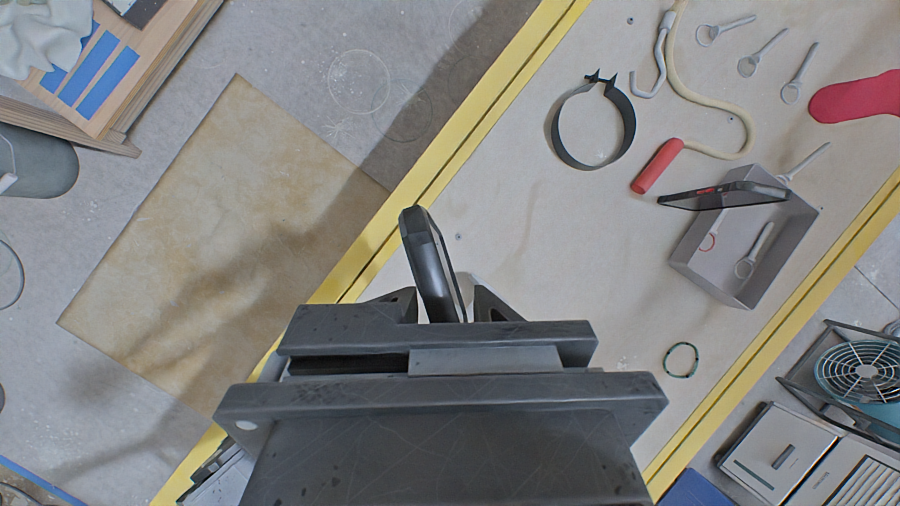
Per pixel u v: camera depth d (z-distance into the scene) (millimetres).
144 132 1155
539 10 489
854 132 548
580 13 494
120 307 1204
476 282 456
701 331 562
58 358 1207
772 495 1199
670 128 523
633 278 543
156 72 1032
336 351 83
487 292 136
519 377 75
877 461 1049
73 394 1223
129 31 954
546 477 62
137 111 1062
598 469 63
